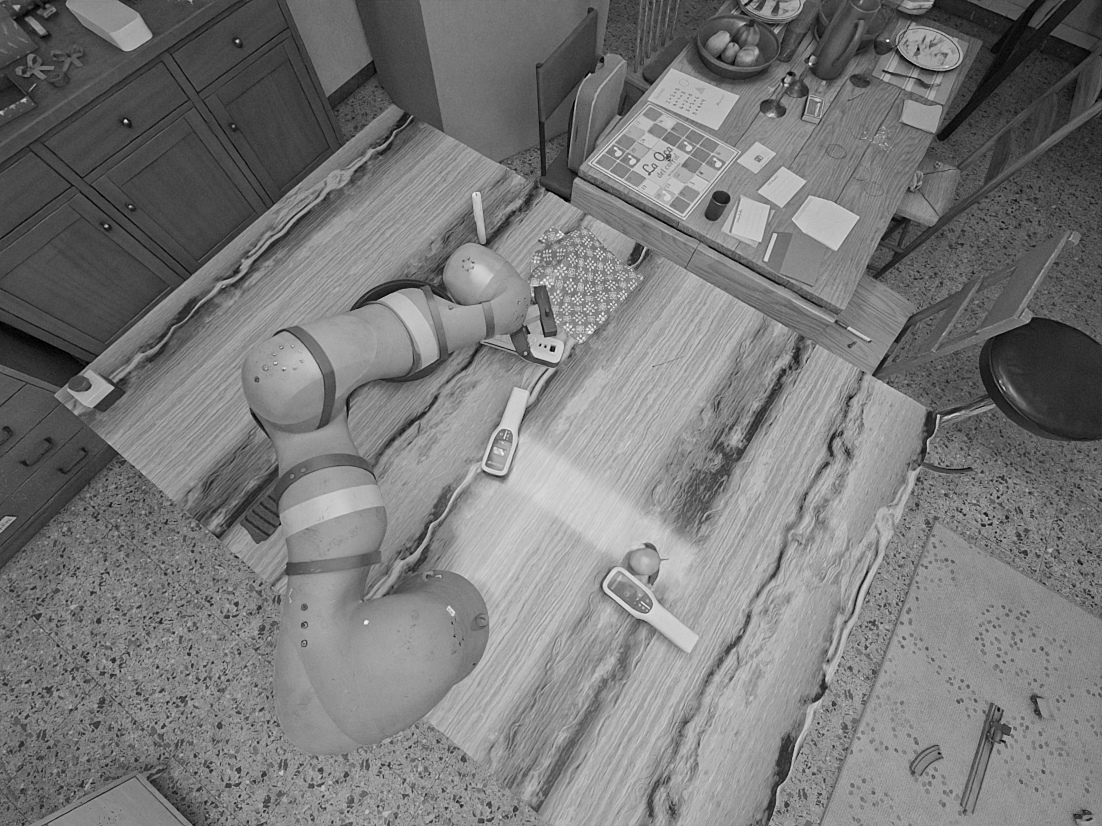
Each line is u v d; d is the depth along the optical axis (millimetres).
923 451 1072
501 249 1236
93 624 1579
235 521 983
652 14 1801
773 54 1467
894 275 2149
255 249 1218
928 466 1527
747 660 916
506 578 958
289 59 1685
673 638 874
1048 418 1141
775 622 941
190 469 1018
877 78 1498
